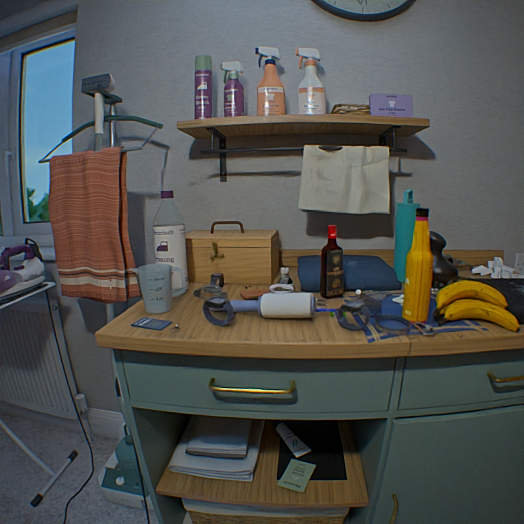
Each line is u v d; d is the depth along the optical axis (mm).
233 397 639
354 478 776
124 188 919
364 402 619
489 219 1091
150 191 1175
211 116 996
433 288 835
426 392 605
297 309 635
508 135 1020
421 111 1039
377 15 948
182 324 648
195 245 942
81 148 1161
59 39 1252
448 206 1098
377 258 1044
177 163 1146
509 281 762
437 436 604
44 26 1109
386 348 550
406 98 950
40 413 1443
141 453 698
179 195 1169
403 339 553
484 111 1013
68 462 1197
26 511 905
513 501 637
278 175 1128
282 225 1162
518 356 575
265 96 952
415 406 614
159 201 1180
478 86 996
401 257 907
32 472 1111
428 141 1059
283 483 768
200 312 717
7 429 1070
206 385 639
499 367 583
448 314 601
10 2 1040
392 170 1092
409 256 609
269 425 1025
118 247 911
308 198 968
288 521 810
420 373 598
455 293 621
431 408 612
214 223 1020
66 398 1303
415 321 615
